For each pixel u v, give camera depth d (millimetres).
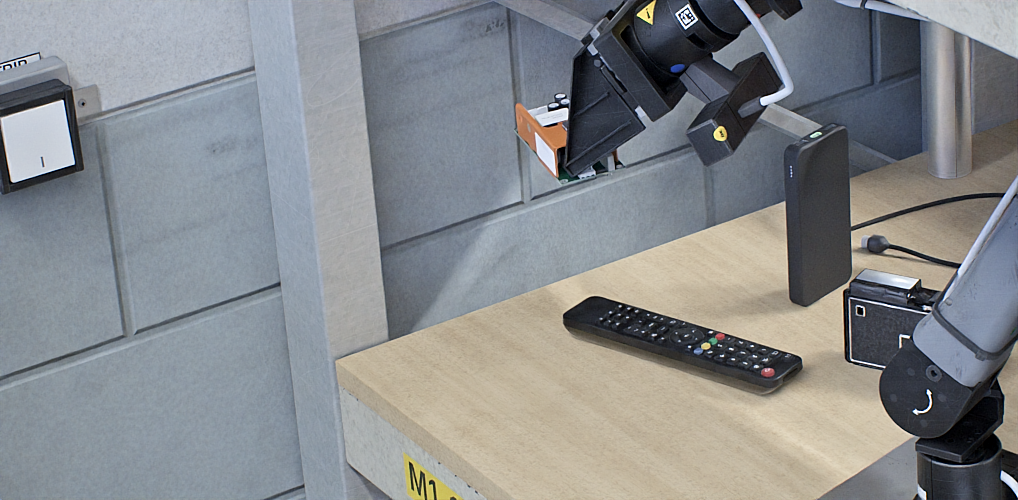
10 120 2387
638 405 2444
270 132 2524
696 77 2178
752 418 2411
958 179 2777
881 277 2448
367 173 2513
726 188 2872
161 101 2513
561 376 2498
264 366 2656
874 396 2428
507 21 2673
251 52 2544
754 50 2835
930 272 2615
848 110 2922
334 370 2561
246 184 2584
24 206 2476
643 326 2519
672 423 2413
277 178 2539
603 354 2526
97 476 2601
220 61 2531
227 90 2543
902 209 2730
